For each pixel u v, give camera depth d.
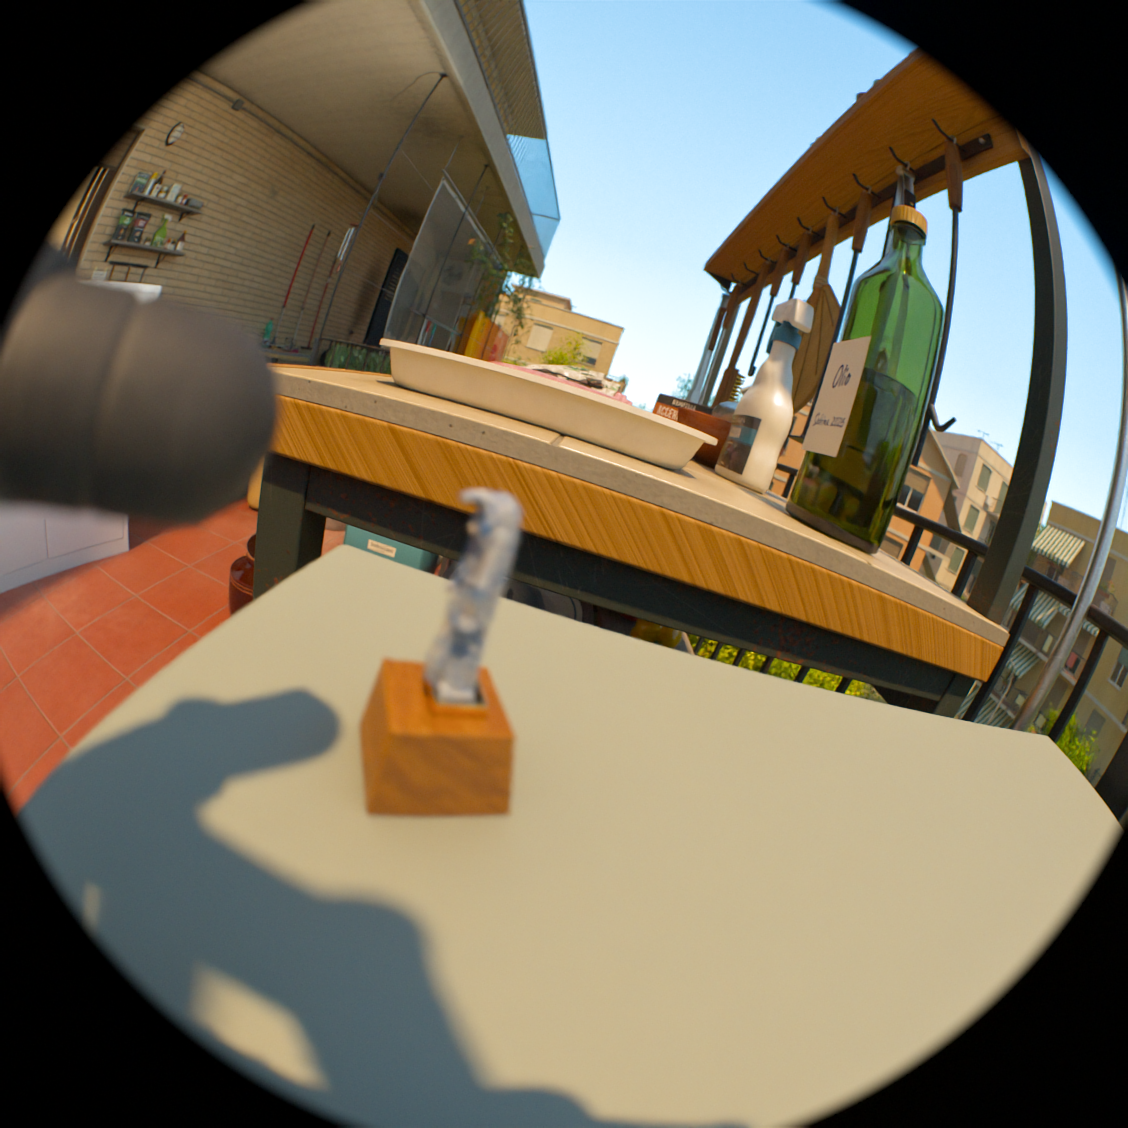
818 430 0.294
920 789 0.096
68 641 0.721
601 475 0.216
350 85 1.624
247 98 1.371
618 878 0.058
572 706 0.099
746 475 0.471
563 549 0.240
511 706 0.093
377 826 0.054
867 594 0.228
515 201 4.095
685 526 0.221
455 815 0.061
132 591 1.094
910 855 0.069
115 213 1.040
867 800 0.089
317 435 0.211
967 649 0.239
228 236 2.405
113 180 0.801
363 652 0.091
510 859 0.057
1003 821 0.080
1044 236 0.144
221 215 2.159
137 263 1.577
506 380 0.270
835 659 0.256
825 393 0.293
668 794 0.080
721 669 0.140
